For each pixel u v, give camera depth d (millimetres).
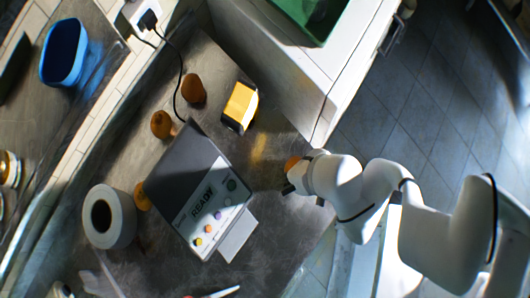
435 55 1741
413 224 394
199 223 758
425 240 360
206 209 761
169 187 760
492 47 1667
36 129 489
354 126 1731
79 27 494
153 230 900
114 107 915
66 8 542
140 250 882
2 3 270
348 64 735
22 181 470
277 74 906
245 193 779
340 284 1410
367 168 566
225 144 929
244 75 969
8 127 504
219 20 1005
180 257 871
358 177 527
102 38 506
